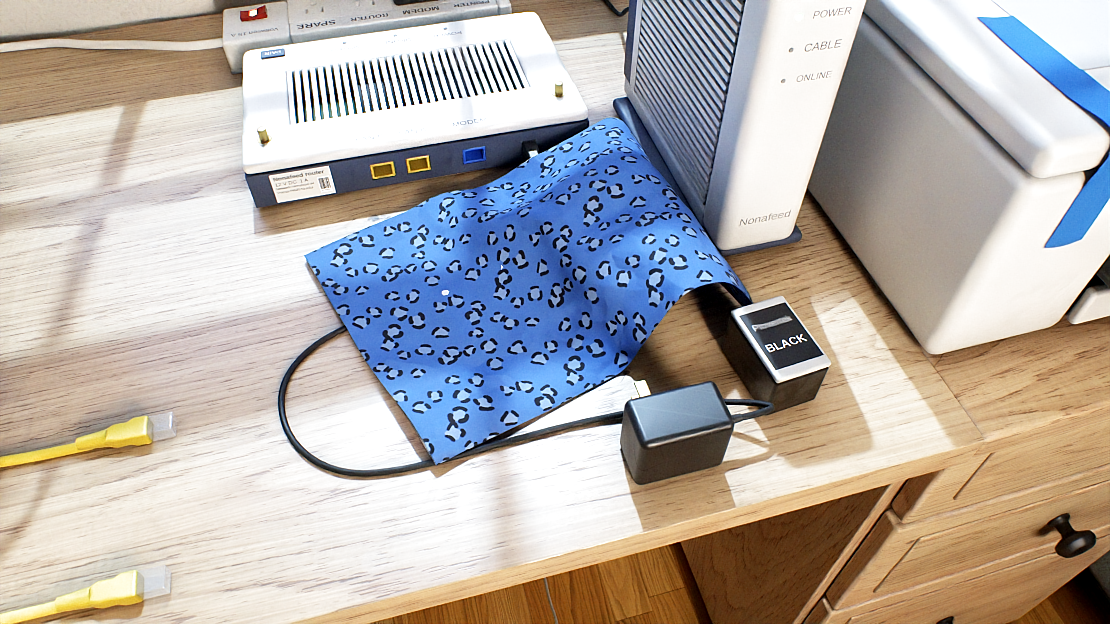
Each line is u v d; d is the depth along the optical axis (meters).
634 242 0.446
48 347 0.461
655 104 0.550
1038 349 0.466
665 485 0.406
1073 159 0.344
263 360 0.456
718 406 0.388
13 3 0.680
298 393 0.441
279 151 0.519
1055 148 0.339
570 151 0.533
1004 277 0.405
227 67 0.656
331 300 0.477
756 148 0.434
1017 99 0.359
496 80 0.616
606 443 0.422
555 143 0.566
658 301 0.427
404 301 0.480
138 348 0.461
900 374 0.453
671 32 0.496
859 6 0.380
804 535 0.702
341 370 0.452
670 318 0.479
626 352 0.449
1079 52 0.386
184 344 0.463
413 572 0.375
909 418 0.433
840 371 0.454
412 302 0.480
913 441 0.424
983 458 0.502
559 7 0.723
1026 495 0.593
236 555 0.379
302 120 0.542
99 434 0.411
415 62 0.591
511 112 0.548
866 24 0.448
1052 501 0.618
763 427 0.429
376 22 0.650
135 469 0.409
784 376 0.408
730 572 0.921
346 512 0.394
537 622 1.103
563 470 0.411
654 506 0.398
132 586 0.358
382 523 0.391
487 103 0.555
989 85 0.368
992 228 0.381
